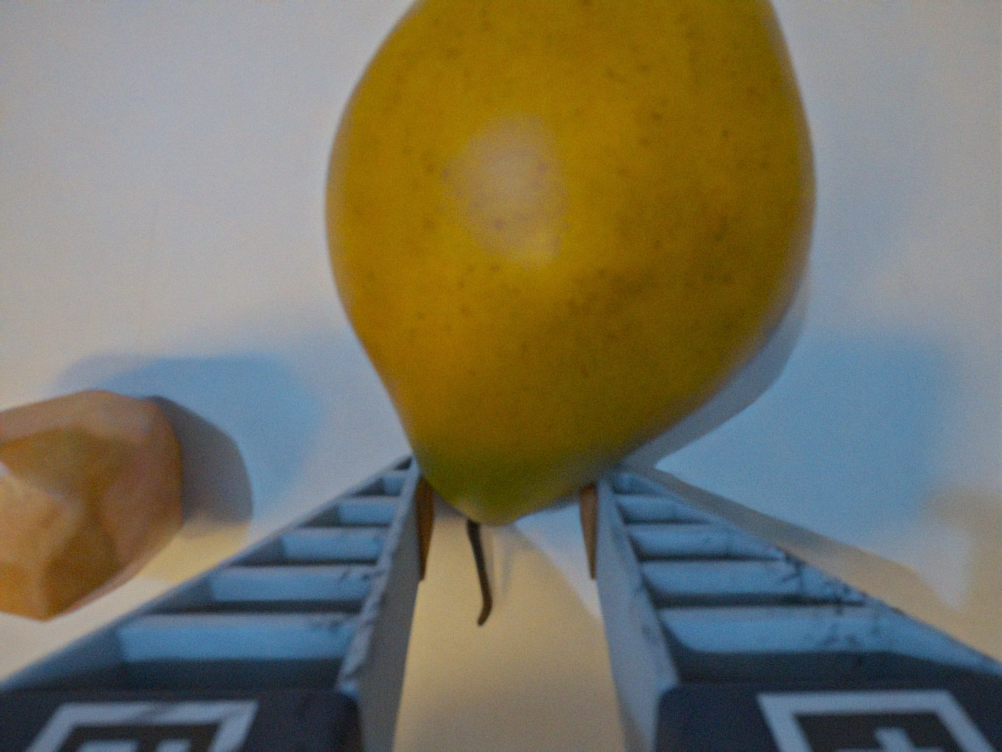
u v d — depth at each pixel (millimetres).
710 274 75
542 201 70
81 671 77
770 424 137
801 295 133
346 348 133
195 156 127
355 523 111
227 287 131
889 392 136
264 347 132
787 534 140
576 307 74
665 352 78
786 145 78
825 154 130
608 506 108
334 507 110
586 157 69
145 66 125
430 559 139
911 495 140
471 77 71
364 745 72
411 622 108
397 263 76
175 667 81
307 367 133
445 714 144
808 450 138
